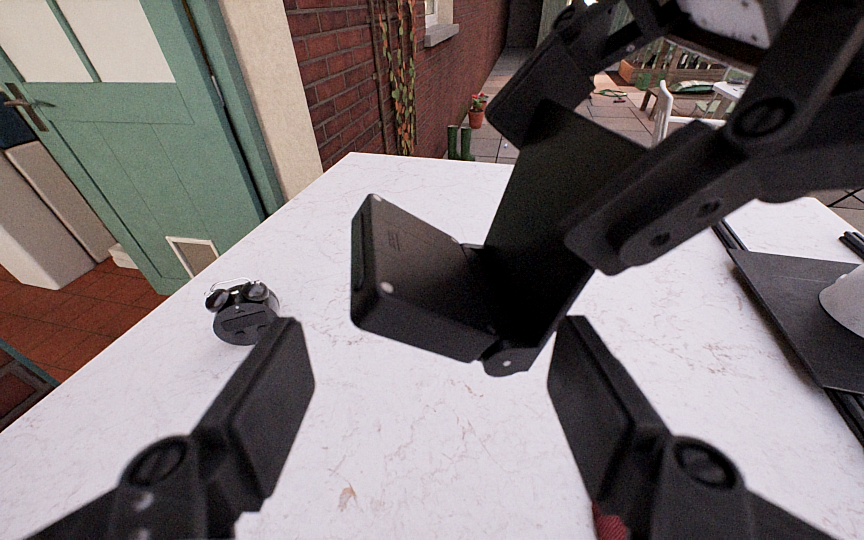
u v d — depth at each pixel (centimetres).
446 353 12.5
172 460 6.3
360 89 148.3
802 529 5.5
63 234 193.4
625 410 6.9
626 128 394.3
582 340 8.8
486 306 14.1
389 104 183.6
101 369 47.8
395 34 178.5
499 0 686.5
